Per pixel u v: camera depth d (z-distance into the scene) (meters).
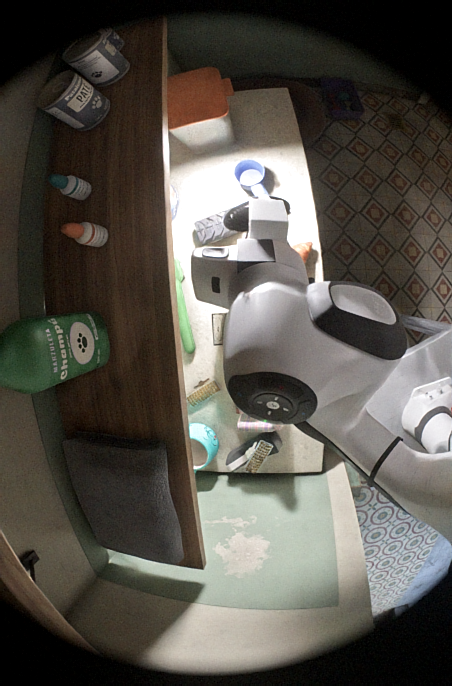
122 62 0.312
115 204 0.376
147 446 0.404
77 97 0.283
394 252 1.313
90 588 0.414
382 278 1.353
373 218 1.314
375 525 1.529
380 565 1.551
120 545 0.409
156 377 0.396
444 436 0.506
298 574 0.446
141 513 0.379
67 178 0.330
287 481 0.815
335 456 0.914
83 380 0.428
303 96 1.127
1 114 0.261
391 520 1.496
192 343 0.822
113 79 0.337
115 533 0.402
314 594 0.380
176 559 0.397
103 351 0.387
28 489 0.356
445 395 0.658
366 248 1.352
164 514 0.379
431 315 1.302
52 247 0.411
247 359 0.221
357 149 1.259
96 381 0.422
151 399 0.403
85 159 0.378
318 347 0.223
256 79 1.166
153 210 0.365
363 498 1.530
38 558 0.315
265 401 0.228
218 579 0.463
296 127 0.676
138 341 0.395
